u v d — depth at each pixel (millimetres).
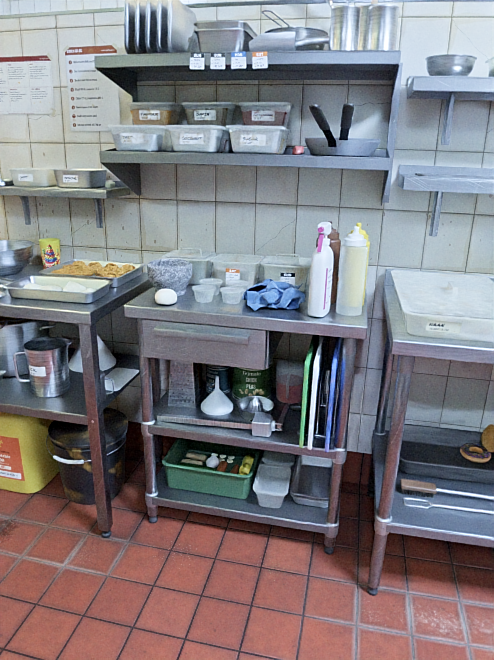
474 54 1559
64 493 2032
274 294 1549
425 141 1671
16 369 1734
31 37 1839
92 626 1453
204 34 1447
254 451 2048
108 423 2010
